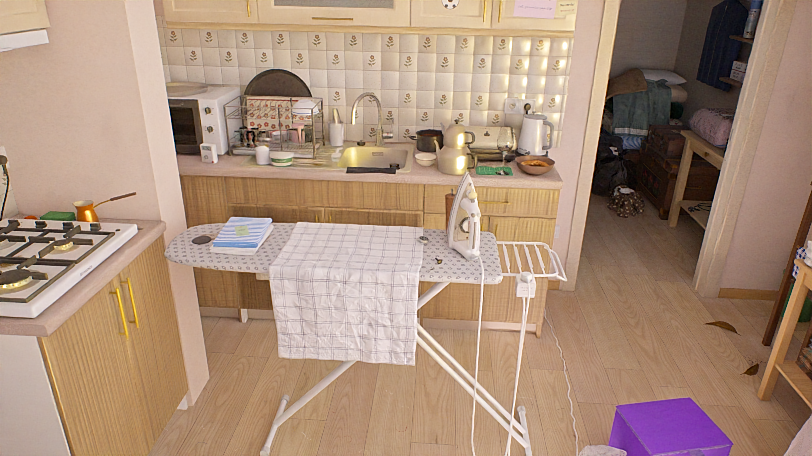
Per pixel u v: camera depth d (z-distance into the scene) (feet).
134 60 6.524
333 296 6.427
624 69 18.961
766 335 10.150
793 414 8.608
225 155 9.924
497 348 10.013
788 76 9.945
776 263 11.375
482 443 7.969
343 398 8.767
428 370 9.423
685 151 14.292
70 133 6.935
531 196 9.158
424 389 8.989
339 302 6.456
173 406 7.902
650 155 16.473
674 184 15.056
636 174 17.516
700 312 11.211
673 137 15.459
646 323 10.820
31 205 7.373
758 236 11.172
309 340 6.715
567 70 10.141
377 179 9.155
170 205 7.560
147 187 7.156
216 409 8.500
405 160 10.458
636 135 17.558
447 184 9.115
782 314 11.064
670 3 18.062
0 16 5.635
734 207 10.914
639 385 9.164
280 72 10.488
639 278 12.445
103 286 6.001
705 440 7.013
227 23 9.276
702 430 7.168
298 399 8.730
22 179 7.231
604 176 16.801
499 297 9.950
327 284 6.363
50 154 7.066
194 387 8.589
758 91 10.042
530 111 10.445
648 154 16.594
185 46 10.435
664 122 17.427
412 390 8.962
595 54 10.018
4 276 5.464
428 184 9.202
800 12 9.527
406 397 8.811
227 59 10.476
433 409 8.578
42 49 6.544
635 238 14.364
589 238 14.318
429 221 9.459
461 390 8.982
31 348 5.230
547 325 10.702
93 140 6.951
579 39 9.937
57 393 5.437
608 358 9.802
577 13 9.770
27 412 5.556
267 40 10.289
